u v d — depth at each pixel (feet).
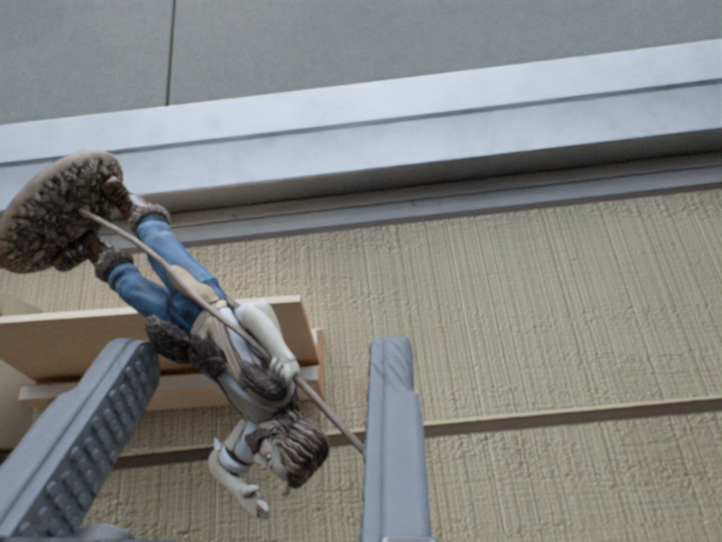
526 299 1.145
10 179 1.263
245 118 1.290
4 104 4.172
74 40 4.413
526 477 1.001
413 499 0.285
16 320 0.869
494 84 1.279
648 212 1.210
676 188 1.230
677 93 1.229
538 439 1.027
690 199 1.216
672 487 0.977
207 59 4.212
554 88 1.261
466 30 4.144
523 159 1.224
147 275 1.234
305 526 0.993
